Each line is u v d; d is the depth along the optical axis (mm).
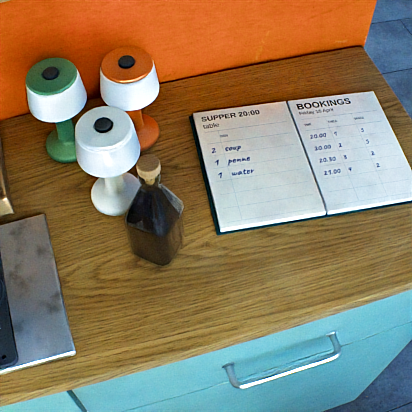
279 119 876
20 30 764
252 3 852
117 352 684
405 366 1586
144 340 693
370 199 799
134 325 703
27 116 888
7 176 821
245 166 826
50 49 809
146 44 858
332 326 805
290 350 840
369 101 902
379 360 1116
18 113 891
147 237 693
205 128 863
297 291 732
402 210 803
